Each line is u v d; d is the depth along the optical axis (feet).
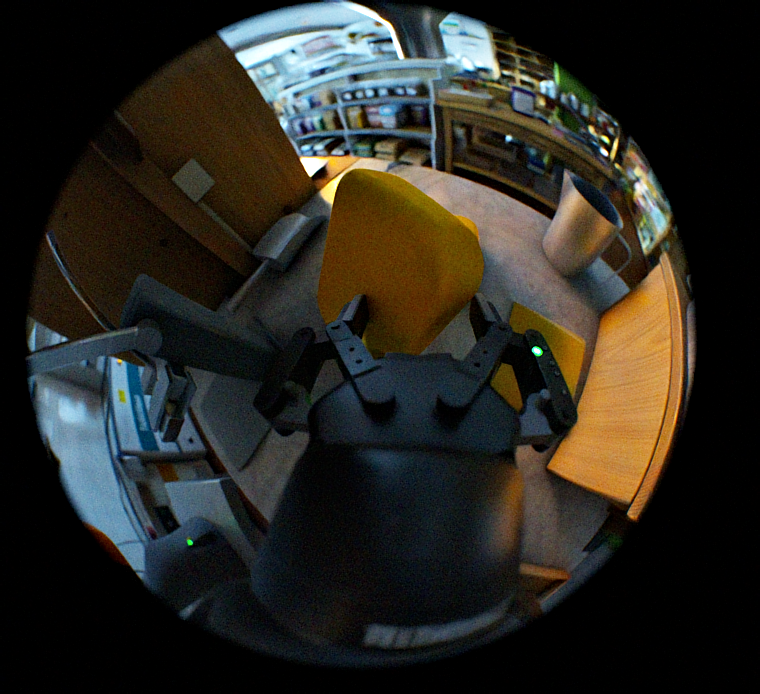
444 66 1.626
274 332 1.116
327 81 3.410
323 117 4.627
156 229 0.691
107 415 2.254
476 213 1.012
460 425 0.198
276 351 0.995
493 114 1.925
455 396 0.199
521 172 3.291
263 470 0.889
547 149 1.788
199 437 4.421
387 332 0.487
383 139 5.183
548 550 0.304
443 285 0.323
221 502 0.866
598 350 0.555
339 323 0.394
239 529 0.779
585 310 0.668
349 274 0.552
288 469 0.861
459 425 0.198
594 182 1.370
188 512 0.891
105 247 0.425
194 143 0.540
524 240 0.880
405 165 1.318
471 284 0.355
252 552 0.703
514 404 0.672
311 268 1.184
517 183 3.363
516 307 0.794
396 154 5.017
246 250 1.200
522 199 3.969
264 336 1.096
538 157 3.606
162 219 0.691
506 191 4.180
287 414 0.273
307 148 6.402
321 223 1.298
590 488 0.220
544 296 0.772
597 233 0.395
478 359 0.243
